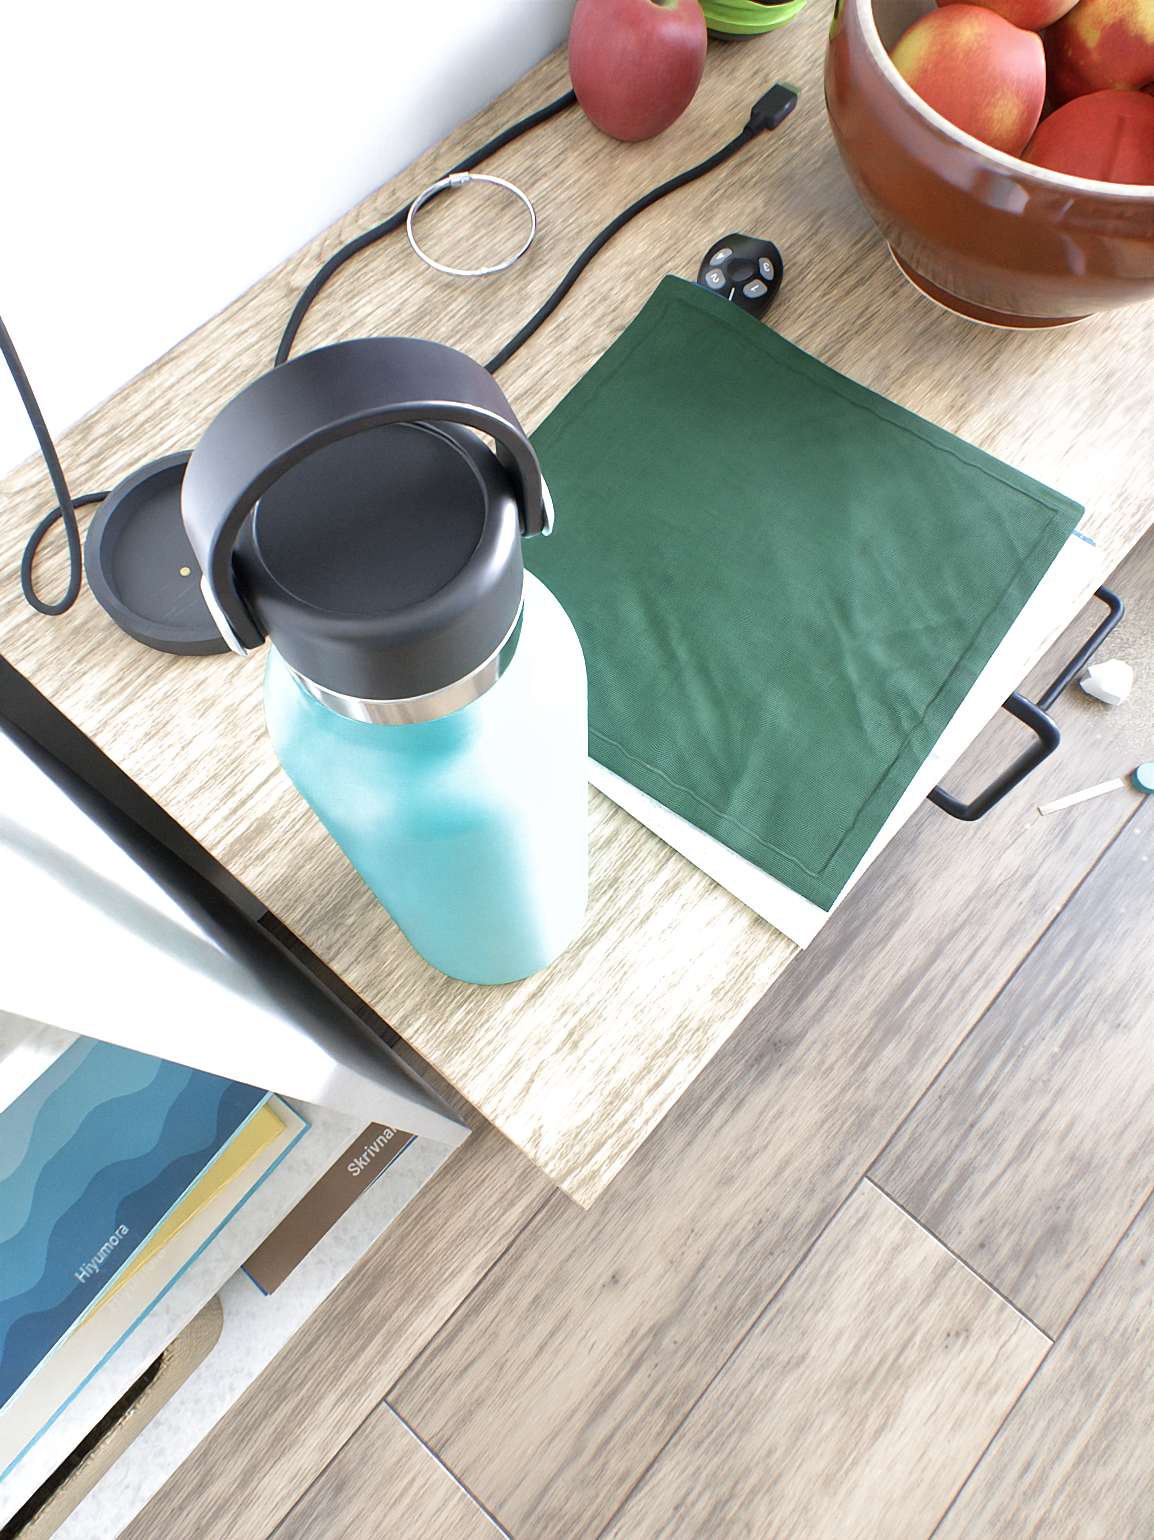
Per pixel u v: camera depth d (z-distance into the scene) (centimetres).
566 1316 91.9
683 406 49.4
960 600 45.8
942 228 43.3
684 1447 88.5
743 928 41.0
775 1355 90.9
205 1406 81.7
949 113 45.1
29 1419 49.0
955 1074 99.1
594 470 48.2
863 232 53.7
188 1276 52.1
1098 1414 89.4
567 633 23.6
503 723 21.9
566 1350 91.0
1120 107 45.1
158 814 77.5
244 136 47.1
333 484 18.3
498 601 18.3
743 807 42.4
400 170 55.5
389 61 50.6
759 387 49.8
